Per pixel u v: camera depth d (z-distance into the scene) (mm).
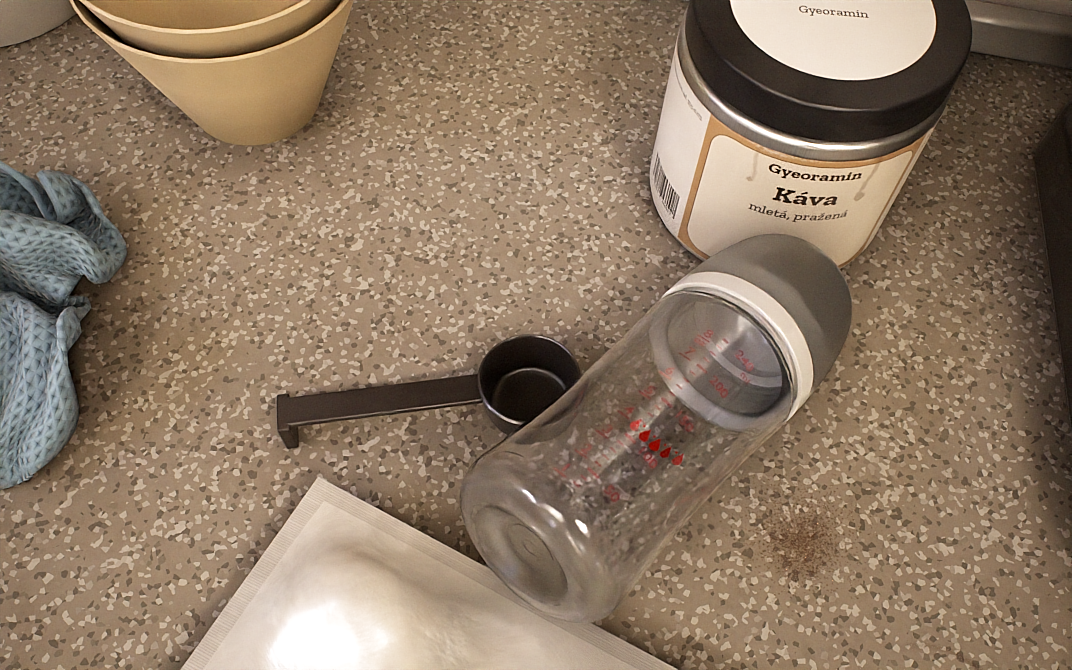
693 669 350
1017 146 477
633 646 333
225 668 317
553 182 455
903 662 354
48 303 404
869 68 349
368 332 412
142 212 437
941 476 390
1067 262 413
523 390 398
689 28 369
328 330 412
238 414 391
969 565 373
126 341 405
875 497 385
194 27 460
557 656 327
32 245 388
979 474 391
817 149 356
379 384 400
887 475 389
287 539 346
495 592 338
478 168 457
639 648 352
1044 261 444
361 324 414
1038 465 394
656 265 434
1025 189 464
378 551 335
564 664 325
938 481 389
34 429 365
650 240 441
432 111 473
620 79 489
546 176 457
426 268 429
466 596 333
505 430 382
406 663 308
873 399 406
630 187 455
